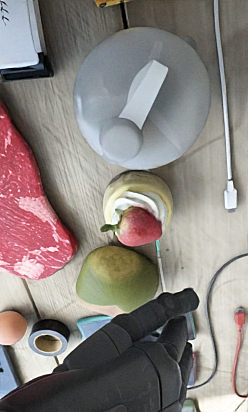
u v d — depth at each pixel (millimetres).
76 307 474
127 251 407
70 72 319
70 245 400
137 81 244
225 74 320
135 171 363
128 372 177
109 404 165
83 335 488
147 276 399
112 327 201
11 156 343
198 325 493
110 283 382
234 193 375
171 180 376
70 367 178
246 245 421
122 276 385
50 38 304
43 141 353
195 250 425
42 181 376
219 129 347
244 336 505
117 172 371
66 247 401
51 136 350
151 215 341
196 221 403
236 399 589
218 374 551
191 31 302
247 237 415
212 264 436
